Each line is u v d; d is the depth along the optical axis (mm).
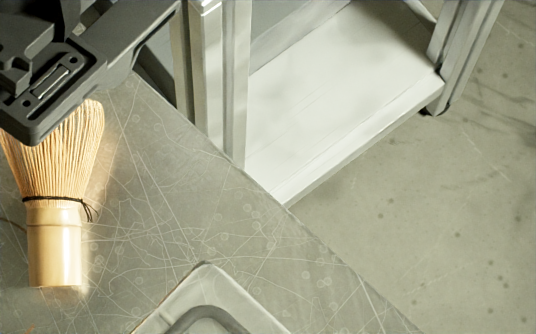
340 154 1653
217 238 886
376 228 1776
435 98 1741
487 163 1800
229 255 883
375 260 1766
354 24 1681
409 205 1784
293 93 1658
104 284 877
